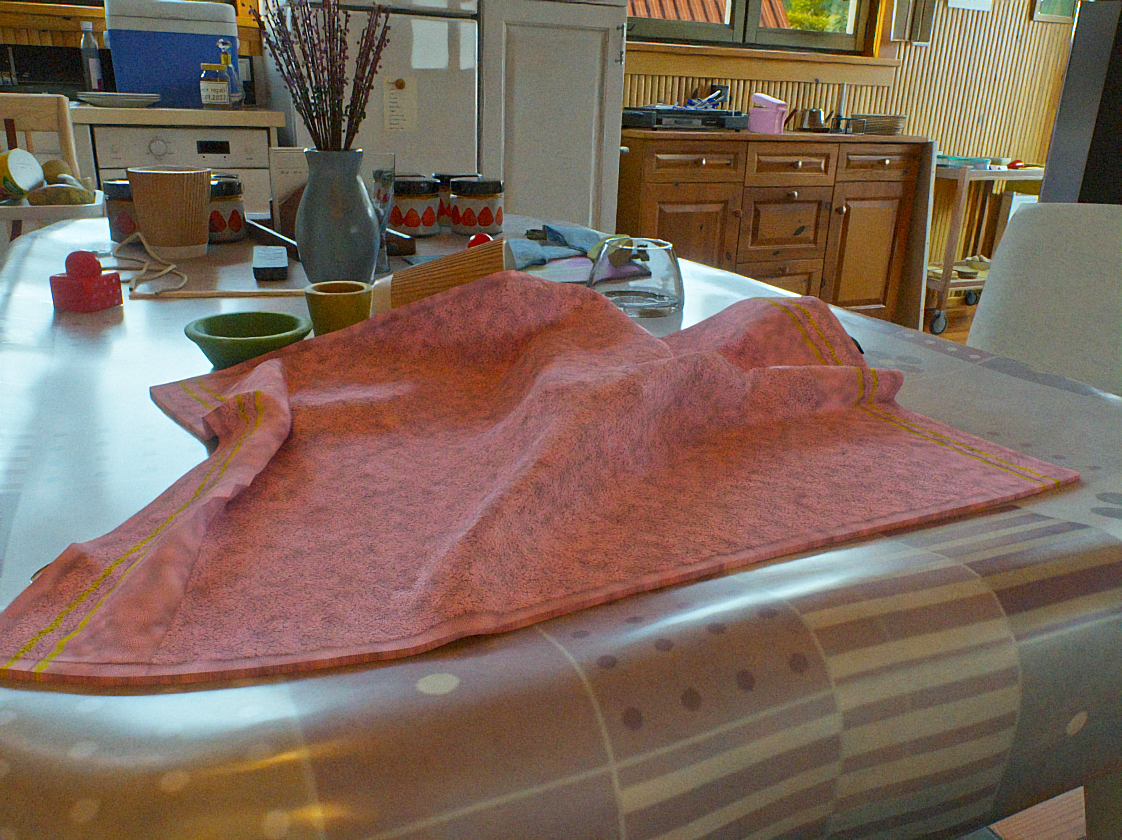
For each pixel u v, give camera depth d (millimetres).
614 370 545
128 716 314
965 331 4168
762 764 349
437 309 691
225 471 491
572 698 330
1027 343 1156
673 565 432
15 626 363
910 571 420
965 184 3843
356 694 324
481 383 684
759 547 452
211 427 559
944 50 4154
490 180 1427
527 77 2781
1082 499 525
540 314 703
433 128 2686
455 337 692
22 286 938
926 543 464
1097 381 1081
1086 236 1130
